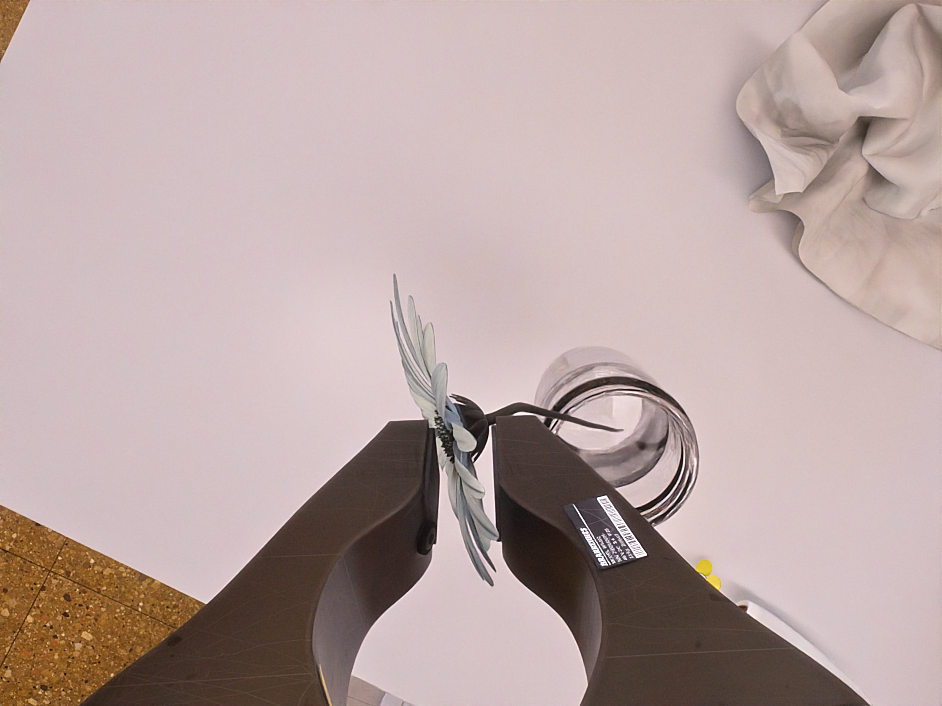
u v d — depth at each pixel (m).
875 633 0.422
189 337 0.378
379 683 0.408
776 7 0.375
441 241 0.380
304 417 0.387
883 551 0.416
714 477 0.405
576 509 0.094
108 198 0.367
